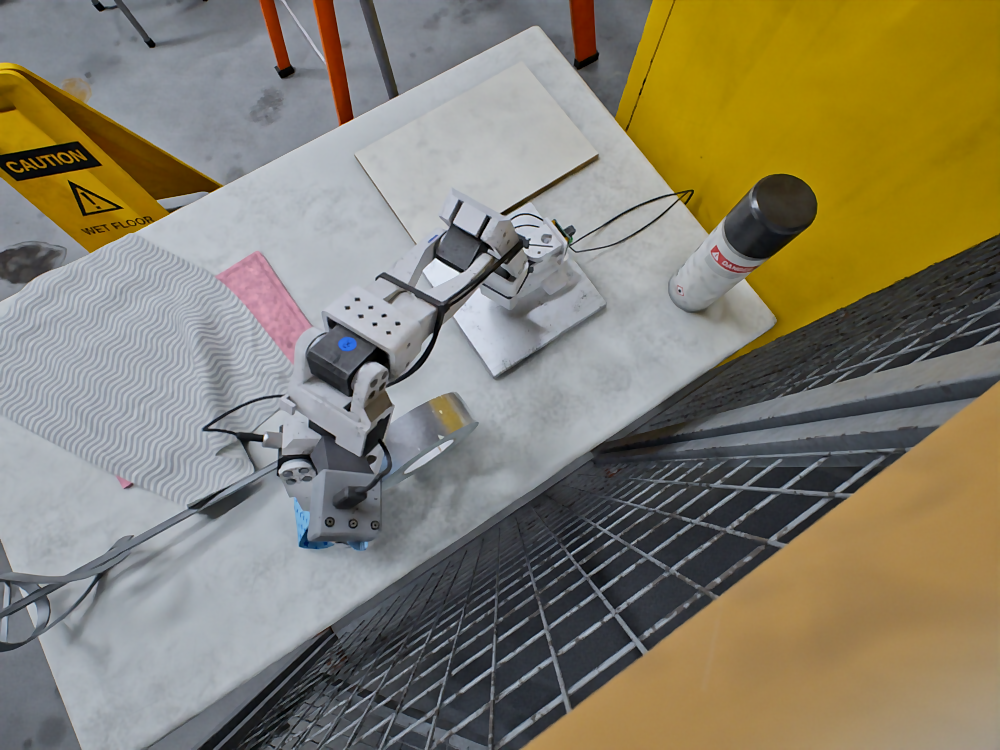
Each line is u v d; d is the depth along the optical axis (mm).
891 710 64
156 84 1526
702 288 516
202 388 513
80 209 1056
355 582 505
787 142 487
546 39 672
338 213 605
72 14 1587
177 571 506
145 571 505
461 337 569
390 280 281
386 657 1152
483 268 315
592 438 542
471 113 631
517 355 548
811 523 1234
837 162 453
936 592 78
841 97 417
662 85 595
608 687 110
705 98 548
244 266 582
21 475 527
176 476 527
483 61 661
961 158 366
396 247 595
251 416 541
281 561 509
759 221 390
